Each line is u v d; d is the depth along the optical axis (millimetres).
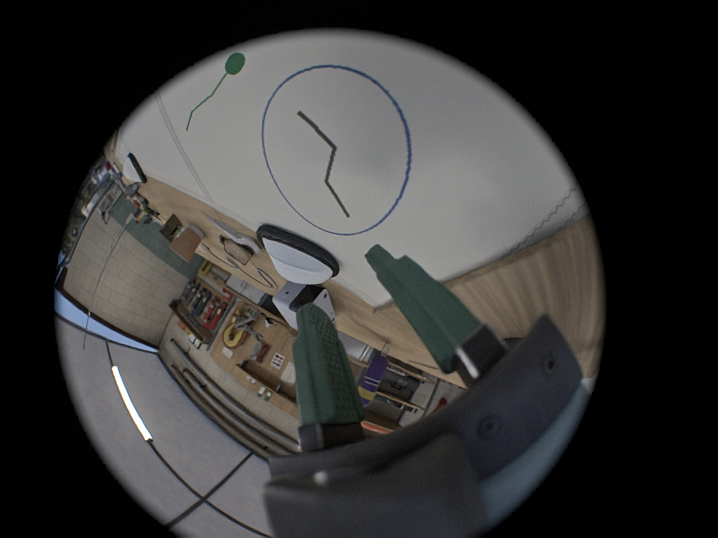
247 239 306
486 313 131
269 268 423
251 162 118
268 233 220
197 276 2668
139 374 1213
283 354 2217
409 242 138
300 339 81
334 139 77
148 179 180
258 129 78
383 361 479
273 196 161
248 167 126
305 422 52
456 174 60
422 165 69
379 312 292
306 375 65
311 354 72
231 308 2452
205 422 1673
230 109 53
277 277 464
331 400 54
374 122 56
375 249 79
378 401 2020
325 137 78
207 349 2182
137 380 1084
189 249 393
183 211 316
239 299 1991
